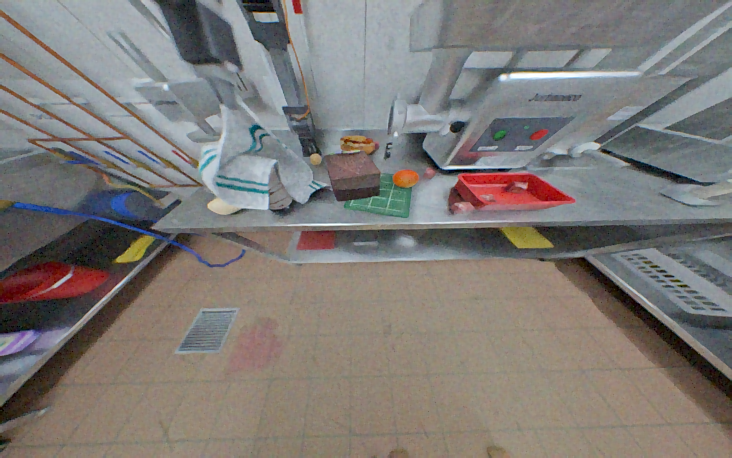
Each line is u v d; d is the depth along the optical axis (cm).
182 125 58.7
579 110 31.4
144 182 84.0
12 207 55.7
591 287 98.8
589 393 67.1
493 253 93.8
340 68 45.3
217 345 79.0
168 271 107.6
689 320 69.0
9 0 33.7
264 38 32.9
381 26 38.2
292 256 92.8
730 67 31.5
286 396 66.9
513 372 71.8
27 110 52.9
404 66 45.2
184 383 69.7
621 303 92.2
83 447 58.1
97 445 58.4
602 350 77.1
